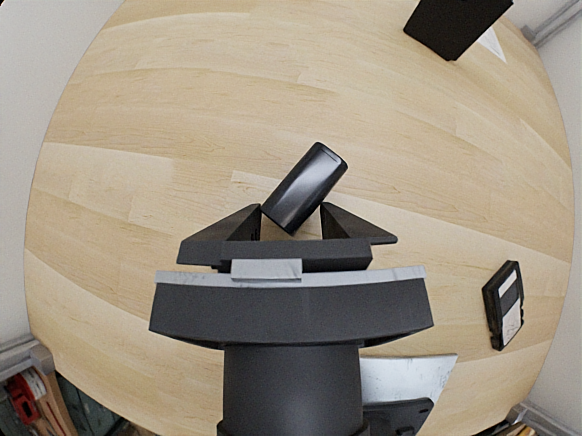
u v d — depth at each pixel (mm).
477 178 232
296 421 50
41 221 197
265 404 54
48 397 195
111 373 192
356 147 225
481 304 224
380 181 224
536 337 229
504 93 249
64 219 201
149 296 204
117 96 214
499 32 269
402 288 71
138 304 203
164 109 217
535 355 227
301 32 231
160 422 192
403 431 182
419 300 68
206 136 217
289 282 73
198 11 227
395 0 248
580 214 232
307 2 236
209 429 196
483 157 235
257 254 75
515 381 222
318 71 228
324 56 230
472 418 213
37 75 138
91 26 192
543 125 256
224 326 65
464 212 228
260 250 76
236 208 215
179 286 72
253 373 62
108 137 211
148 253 207
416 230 223
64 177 204
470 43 186
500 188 235
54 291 193
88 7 156
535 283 232
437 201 227
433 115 233
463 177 231
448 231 226
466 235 227
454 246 225
